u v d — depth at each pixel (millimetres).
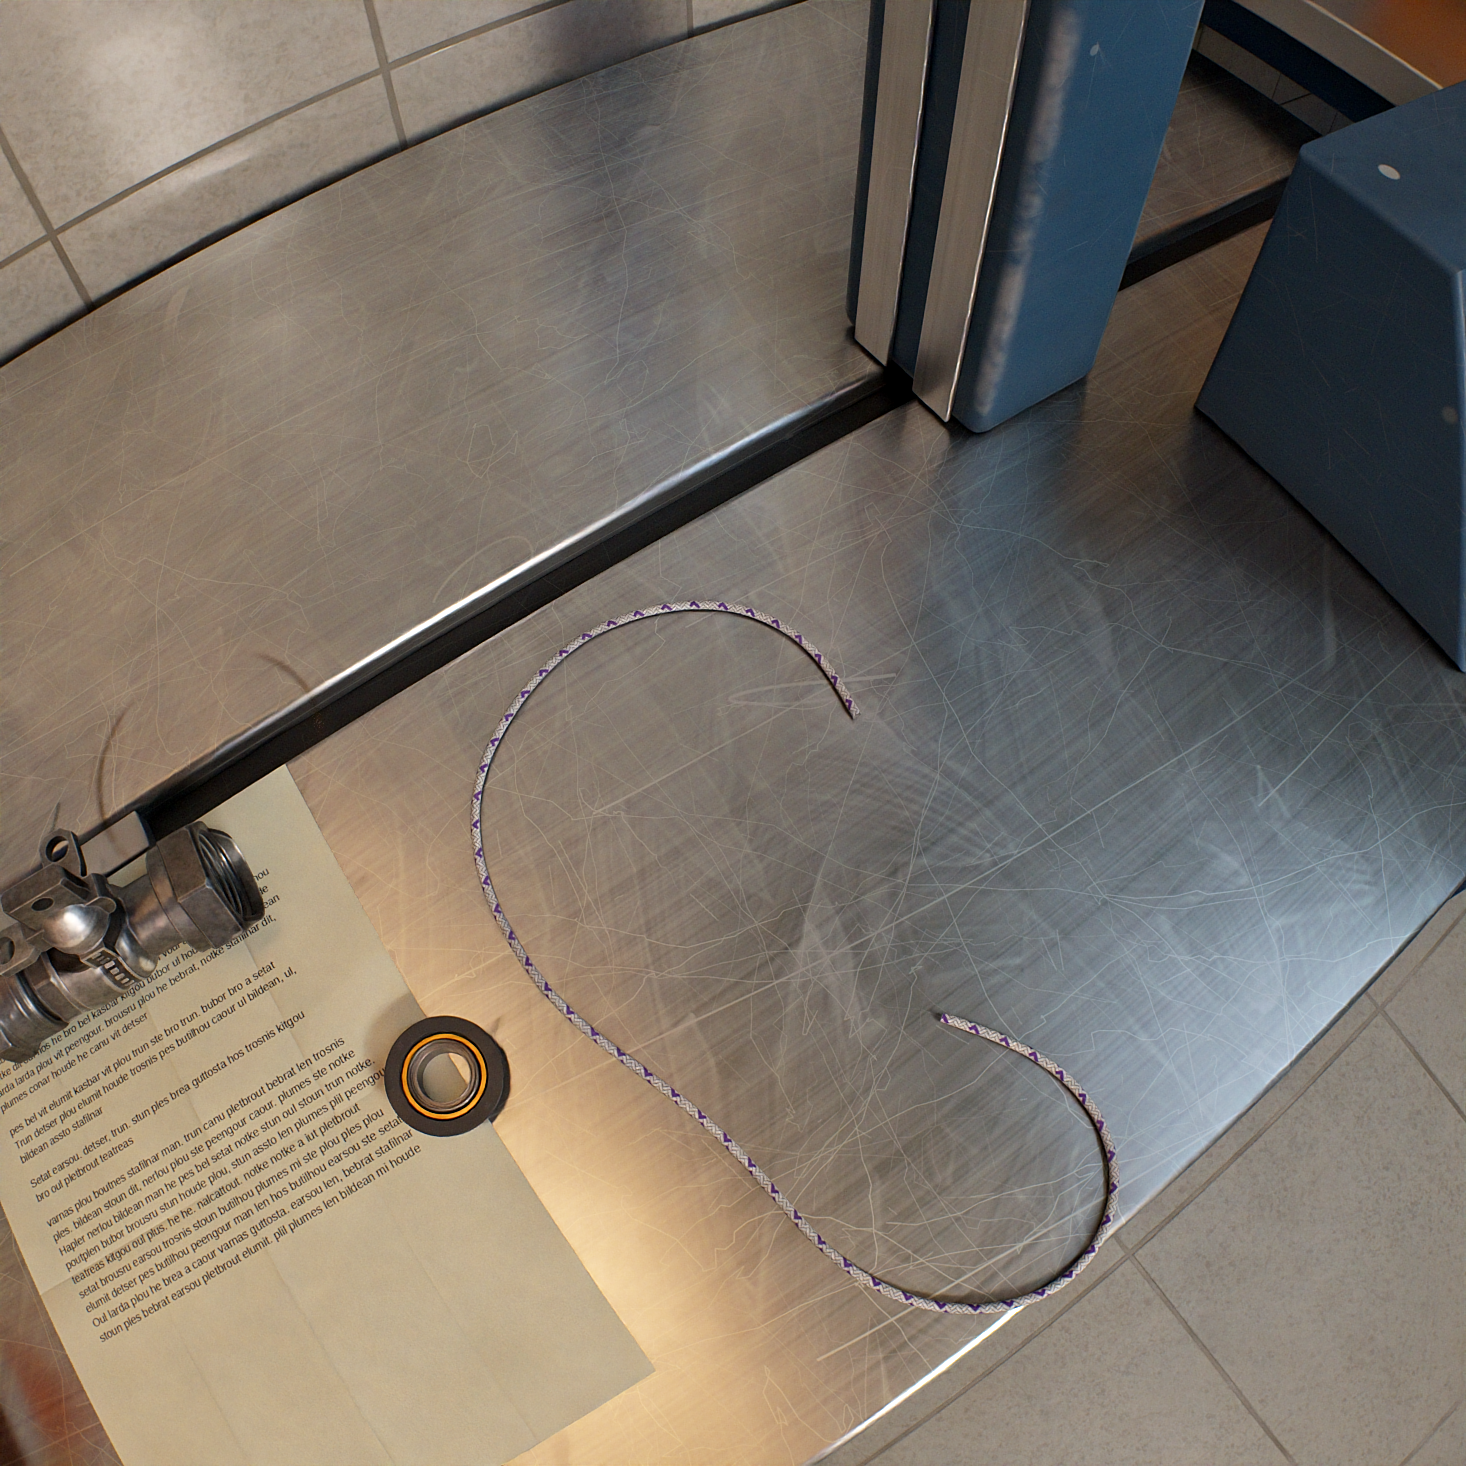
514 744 386
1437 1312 931
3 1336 290
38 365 488
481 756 384
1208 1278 972
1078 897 357
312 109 526
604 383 461
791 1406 288
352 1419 285
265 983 348
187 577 423
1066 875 360
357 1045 338
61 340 495
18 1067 333
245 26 464
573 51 594
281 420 459
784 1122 327
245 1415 284
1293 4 529
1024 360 411
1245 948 346
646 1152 324
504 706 393
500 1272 307
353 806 376
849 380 460
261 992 346
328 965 350
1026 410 451
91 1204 312
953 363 417
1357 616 404
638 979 348
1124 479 434
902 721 387
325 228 520
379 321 485
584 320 480
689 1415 287
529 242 507
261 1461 277
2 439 466
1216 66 591
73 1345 291
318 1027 341
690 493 448
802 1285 304
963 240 368
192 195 521
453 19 531
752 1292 304
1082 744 381
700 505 445
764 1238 311
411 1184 319
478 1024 342
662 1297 304
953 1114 326
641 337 474
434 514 432
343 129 548
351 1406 287
